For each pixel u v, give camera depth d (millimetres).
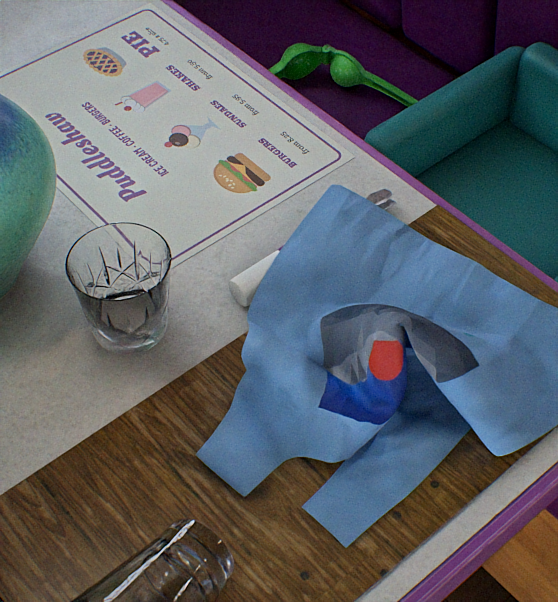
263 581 739
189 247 952
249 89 1102
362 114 1523
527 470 801
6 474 798
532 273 933
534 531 1276
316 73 1586
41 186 816
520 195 1270
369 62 1604
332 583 738
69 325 894
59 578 740
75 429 825
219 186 1005
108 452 808
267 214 981
